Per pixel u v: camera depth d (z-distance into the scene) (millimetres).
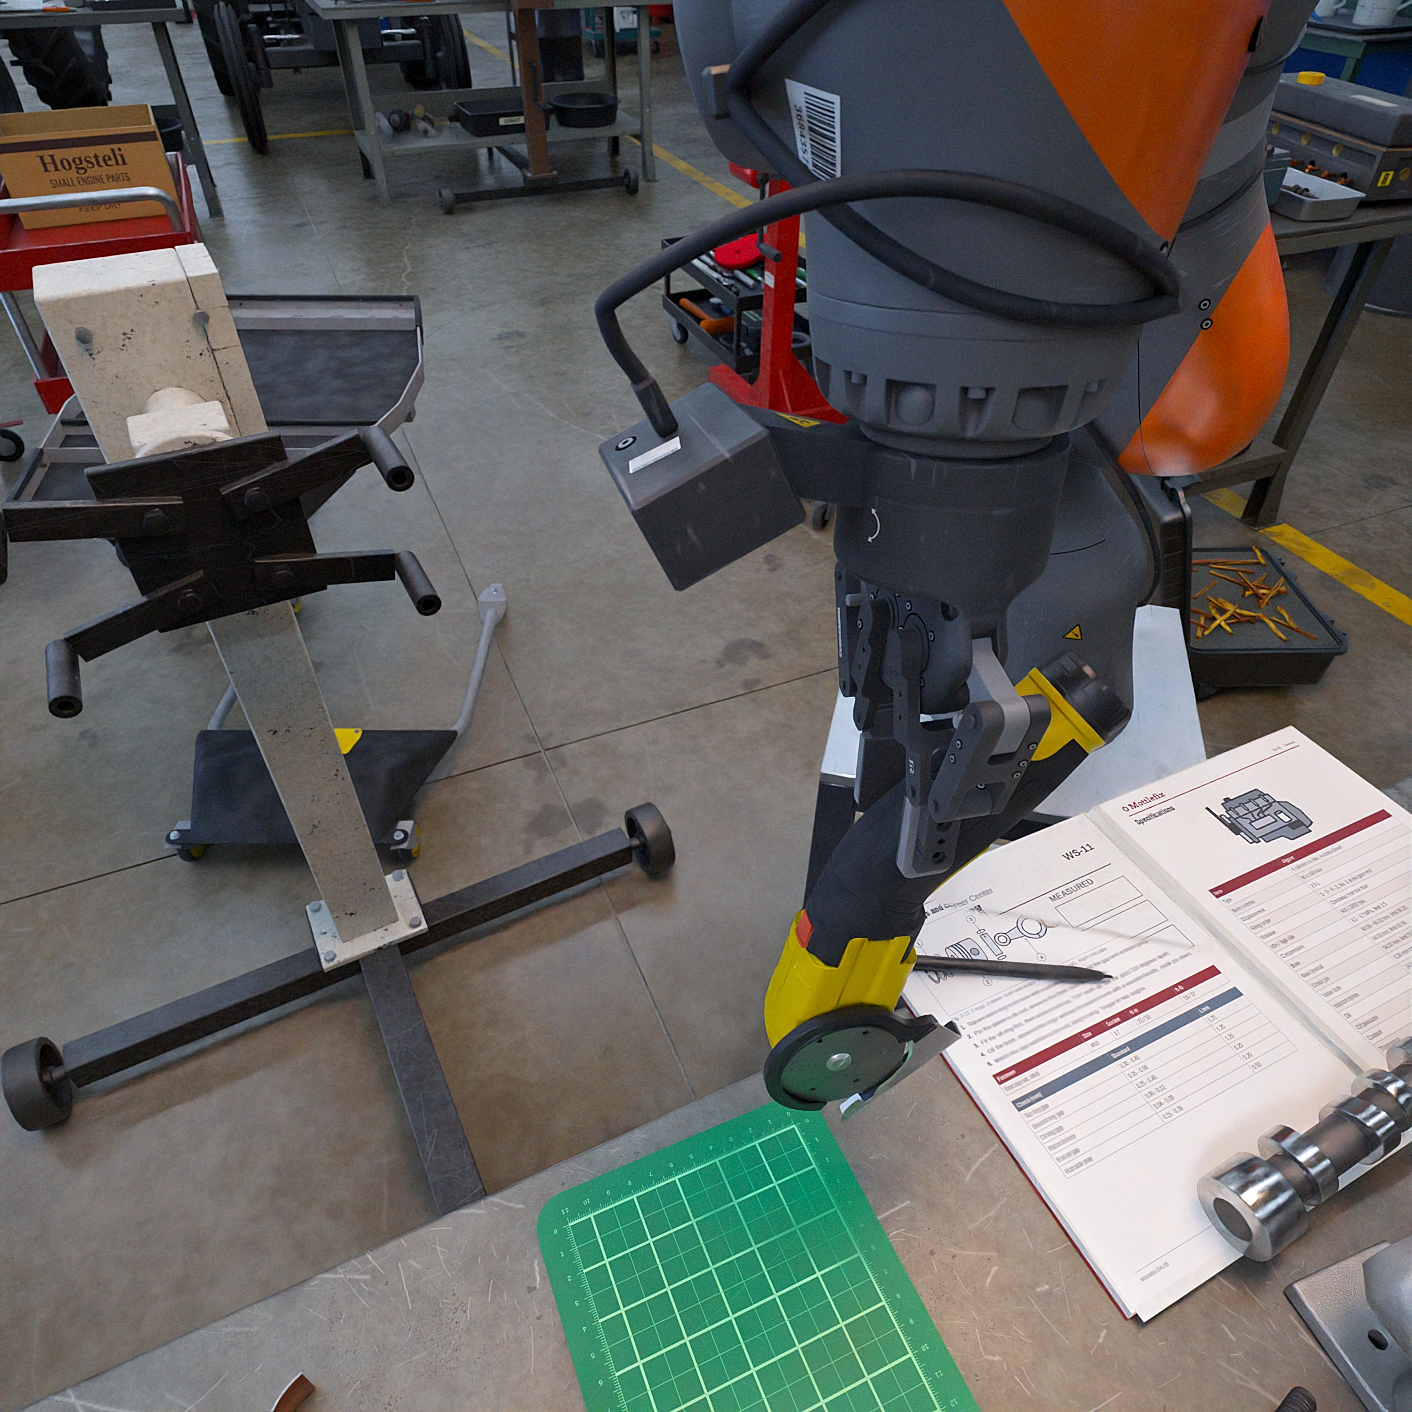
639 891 1737
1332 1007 622
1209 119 241
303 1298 504
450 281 4118
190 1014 1446
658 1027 1538
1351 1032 609
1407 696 2148
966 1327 496
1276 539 2629
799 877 1763
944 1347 488
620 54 8485
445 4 4483
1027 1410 470
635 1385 475
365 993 1580
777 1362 482
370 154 4836
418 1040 1374
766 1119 574
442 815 1869
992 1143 567
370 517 2686
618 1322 495
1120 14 213
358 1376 479
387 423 1483
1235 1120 570
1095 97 224
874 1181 550
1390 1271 446
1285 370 744
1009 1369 483
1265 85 575
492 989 1587
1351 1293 498
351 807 1323
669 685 2161
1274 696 2146
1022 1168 555
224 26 5265
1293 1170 511
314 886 1741
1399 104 1973
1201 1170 548
